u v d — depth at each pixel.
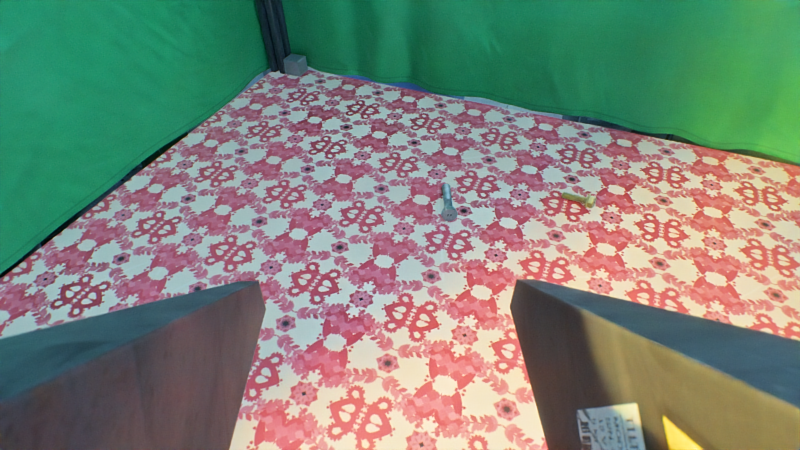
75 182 0.559
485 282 0.480
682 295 0.463
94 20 0.530
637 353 0.063
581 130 0.671
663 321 0.071
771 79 0.561
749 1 0.522
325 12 0.739
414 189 0.587
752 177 0.589
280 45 0.781
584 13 0.599
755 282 0.472
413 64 0.757
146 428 0.064
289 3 0.766
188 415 0.078
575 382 0.084
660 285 0.472
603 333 0.073
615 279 0.479
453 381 0.405
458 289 0.475
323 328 0.446
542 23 0.625
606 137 0.658
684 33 0.564
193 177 0.615
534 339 0.107
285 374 0.413
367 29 0.737
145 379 0.064
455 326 0.444
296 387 0.404
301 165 0.628
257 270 0.499
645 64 0.610
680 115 0.638
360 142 0.663
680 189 0.576
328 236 0.533
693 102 0.620
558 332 0.092
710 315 0.445
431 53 0.714
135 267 0.506
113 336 0.063
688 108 0.628
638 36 0.595
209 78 0.700
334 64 0.798
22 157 0.498
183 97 0.668
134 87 0.600
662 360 0.057
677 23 0.560
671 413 0.055
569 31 0.619
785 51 0.537
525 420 0.379
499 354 0.422
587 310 0.080
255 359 0.424
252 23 0.765
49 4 0.484
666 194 0.570
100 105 0.565
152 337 0.066
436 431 0.375
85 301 0.475
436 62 0.720
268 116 0.718
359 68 0.796
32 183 0.514
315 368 0.417
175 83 0.649
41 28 0.482
